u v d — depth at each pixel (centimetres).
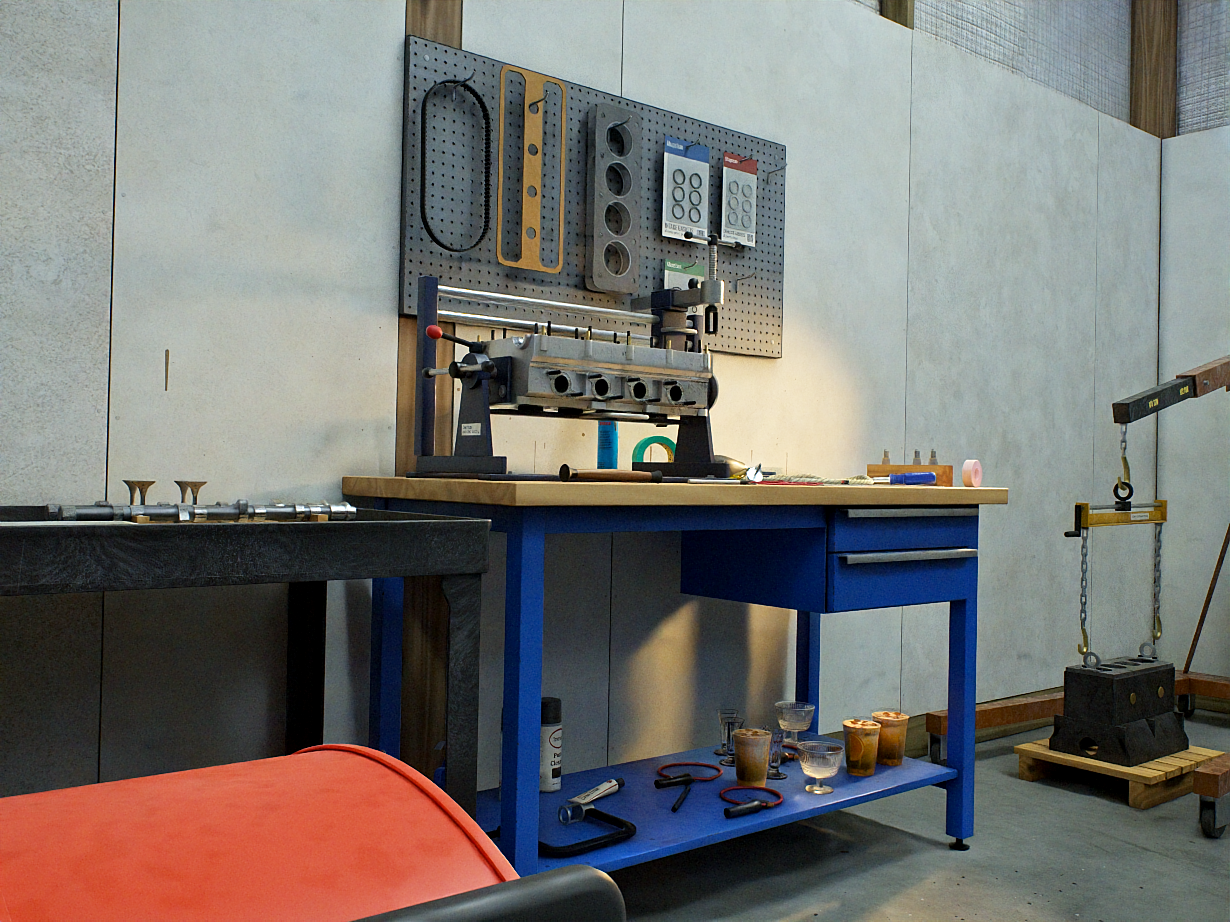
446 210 249.4
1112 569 445.5
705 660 303.3
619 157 274.8
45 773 199.8
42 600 199.4
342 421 235.9
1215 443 450.8
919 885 250.8
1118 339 448.0
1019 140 401.5
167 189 213.0
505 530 196.0
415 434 223.9
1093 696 329.7
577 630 275.6
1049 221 414.6
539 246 261.4
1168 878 258.6
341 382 235.7
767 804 239.0
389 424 242.8
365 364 239.2
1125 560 452.3
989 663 390.4
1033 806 313.5
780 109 321.5
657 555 292.2
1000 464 394.3
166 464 213.0
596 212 270.3
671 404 228.7
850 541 244.3
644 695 289.5
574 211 272.1
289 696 222.3
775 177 317.4
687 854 268.0
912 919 231.4
